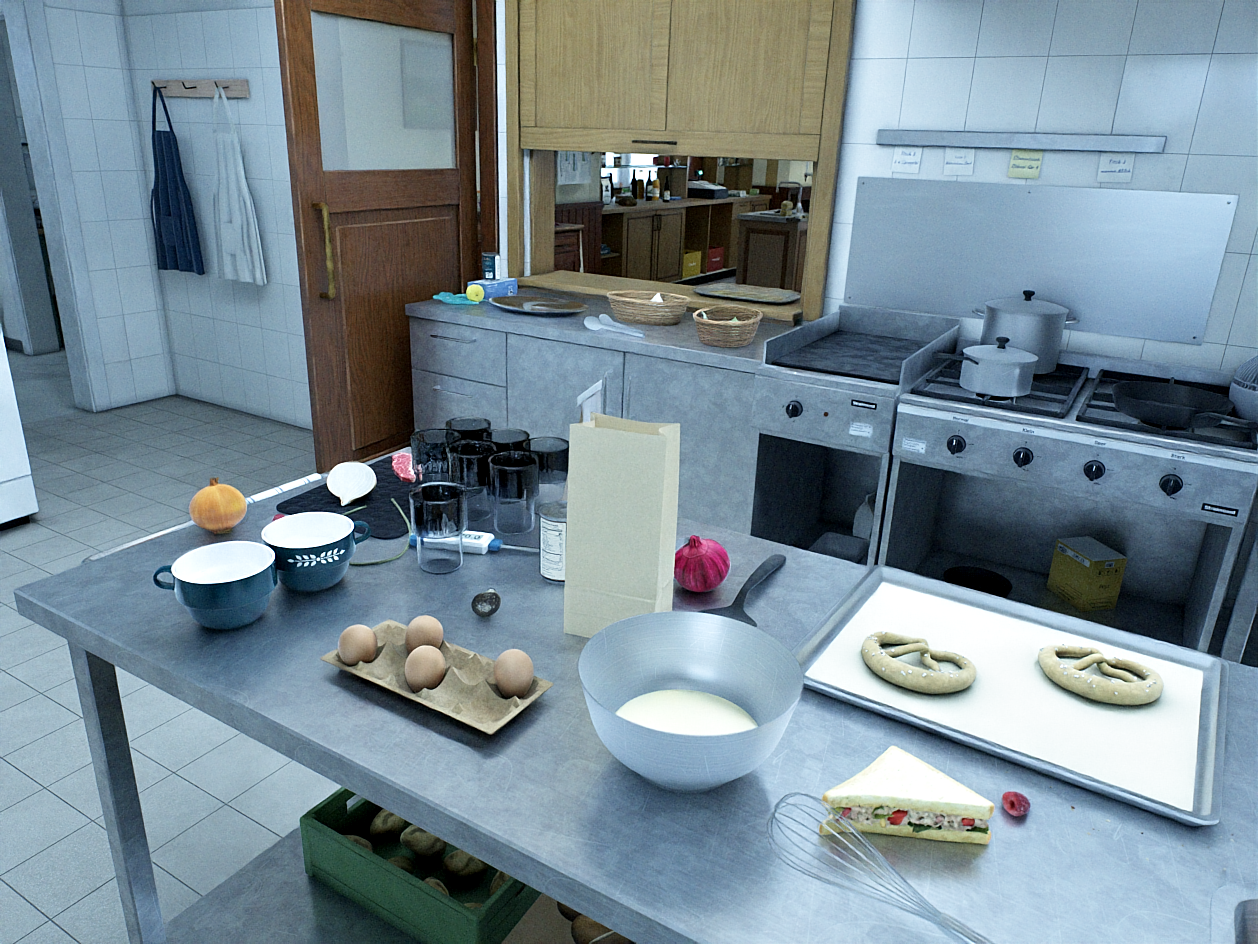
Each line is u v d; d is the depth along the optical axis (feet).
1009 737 3.182
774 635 3.817
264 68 13.830
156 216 15.784
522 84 11.382
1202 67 7.893
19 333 20.073
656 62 10.373
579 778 2.929
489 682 3.400
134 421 15.799
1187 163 8.139
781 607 4.049
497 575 4.257
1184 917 2.470
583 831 2.706
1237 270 8.166
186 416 16.161
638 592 3.610
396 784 2.880
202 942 4.852
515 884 4.787
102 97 15.225
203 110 14.820
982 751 3.124
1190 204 8.202
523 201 11.966
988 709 3.337
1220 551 7.204
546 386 10.104
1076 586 8.970
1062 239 8.817
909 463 8.349
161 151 15.252
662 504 3.475
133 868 4.558
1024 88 8.641
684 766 2.652
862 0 9.170
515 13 11.119
